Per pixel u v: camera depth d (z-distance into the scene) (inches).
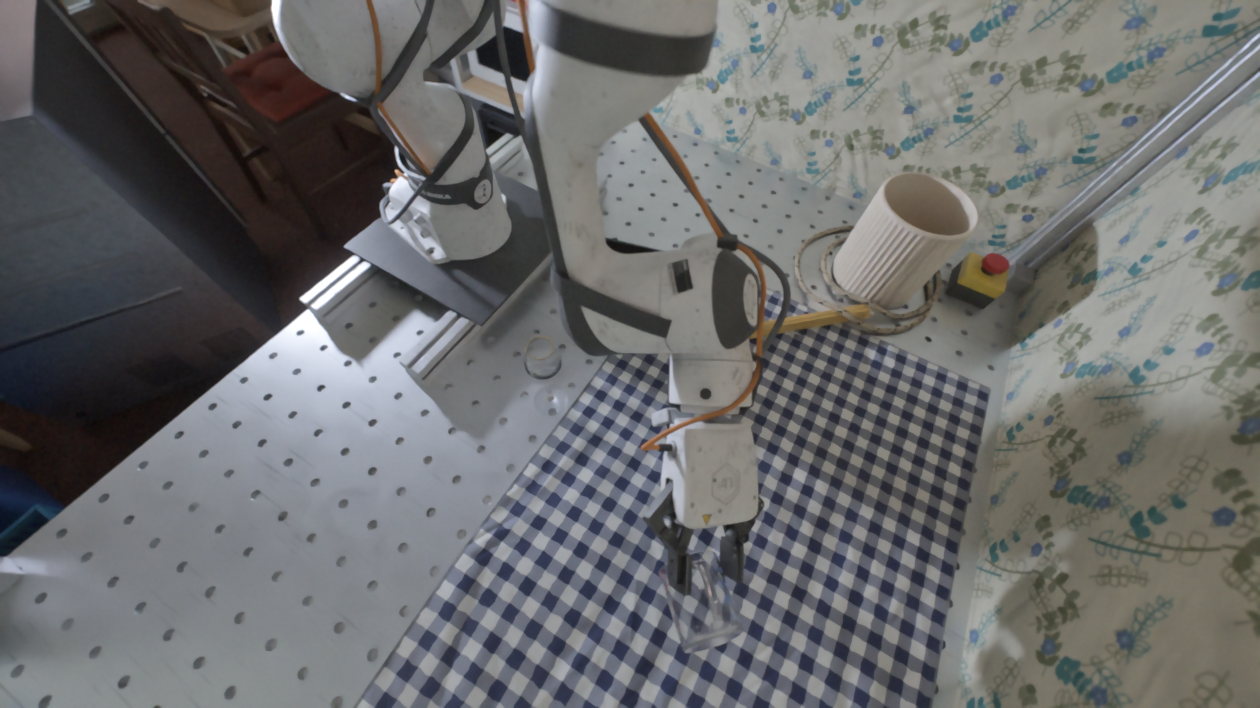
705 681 20.83
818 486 25.74
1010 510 23.77
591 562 23.10
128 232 42.88
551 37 10.50
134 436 55.42
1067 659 17.12
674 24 9.99
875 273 30.26
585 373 28.64
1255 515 13.94
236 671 20.11
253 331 57.80
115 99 48.14
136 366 54.96
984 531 24.81
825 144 36.28
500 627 21.46
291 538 22.94
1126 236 26.00
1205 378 17.55
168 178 51.41
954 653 21.95
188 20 50.59
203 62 49.87
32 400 49.89
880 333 31.49
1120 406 20.58
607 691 20.44
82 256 42.41
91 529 22.66
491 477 25.03
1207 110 23.85
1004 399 29.19
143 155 48.24
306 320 29.51
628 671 20.86
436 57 21.24
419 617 21.49
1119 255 25.75
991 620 21.36
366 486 24.43
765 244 35.26
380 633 21.11
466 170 25.99
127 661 20.08
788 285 17.96
